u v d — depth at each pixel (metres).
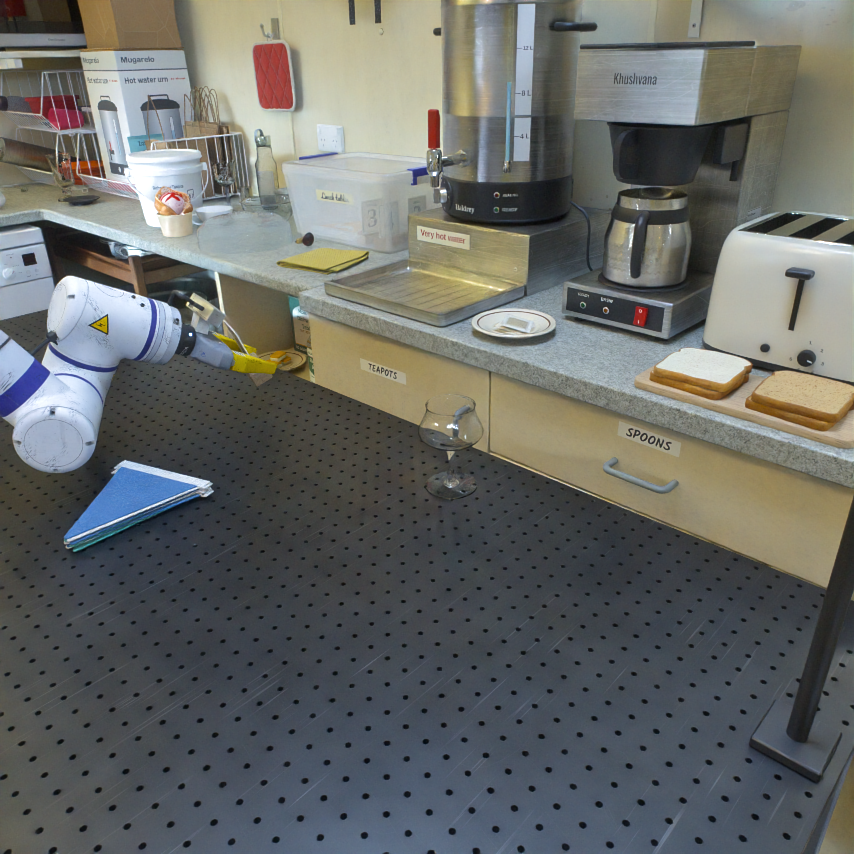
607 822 0.606
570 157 1.495
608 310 1.261
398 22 1.879
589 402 1.110
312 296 1.498
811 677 0.624
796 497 0.959
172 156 2.031
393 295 1.474
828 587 0.590
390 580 0.887
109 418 1.296
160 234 2.036
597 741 0.676
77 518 1.017
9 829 0.609
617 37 1.512
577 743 0.675
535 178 1.446
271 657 0.777
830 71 1.281
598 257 1.621
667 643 0.785
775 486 0.974
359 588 0.874
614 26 1.509
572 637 0.796
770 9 1.310
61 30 2.426
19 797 0.636
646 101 1.094
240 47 2.338
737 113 1.141
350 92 2.079
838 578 0.577
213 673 0.759
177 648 0.792
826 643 0.604
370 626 0.816
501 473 1.105
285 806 0.624
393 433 1.226
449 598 0.856
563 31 1.324
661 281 1.234
